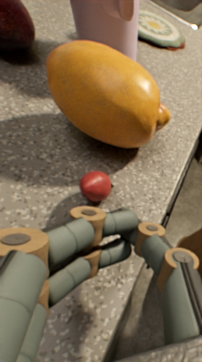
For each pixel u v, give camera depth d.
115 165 0.178
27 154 0.154
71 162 0.164
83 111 0.137
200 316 0.059
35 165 0.152
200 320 0.058
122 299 0.131
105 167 0.173
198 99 0.277
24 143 0.158
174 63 0.301
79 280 0.079
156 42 0.298
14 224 0.129
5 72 0.184
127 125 0.147
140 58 0.275
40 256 0.055
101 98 0.132
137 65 0.146
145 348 0.845
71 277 0.075
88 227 0.074
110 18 0.184
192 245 0.736
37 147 0.160
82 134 0.181
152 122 0.158
